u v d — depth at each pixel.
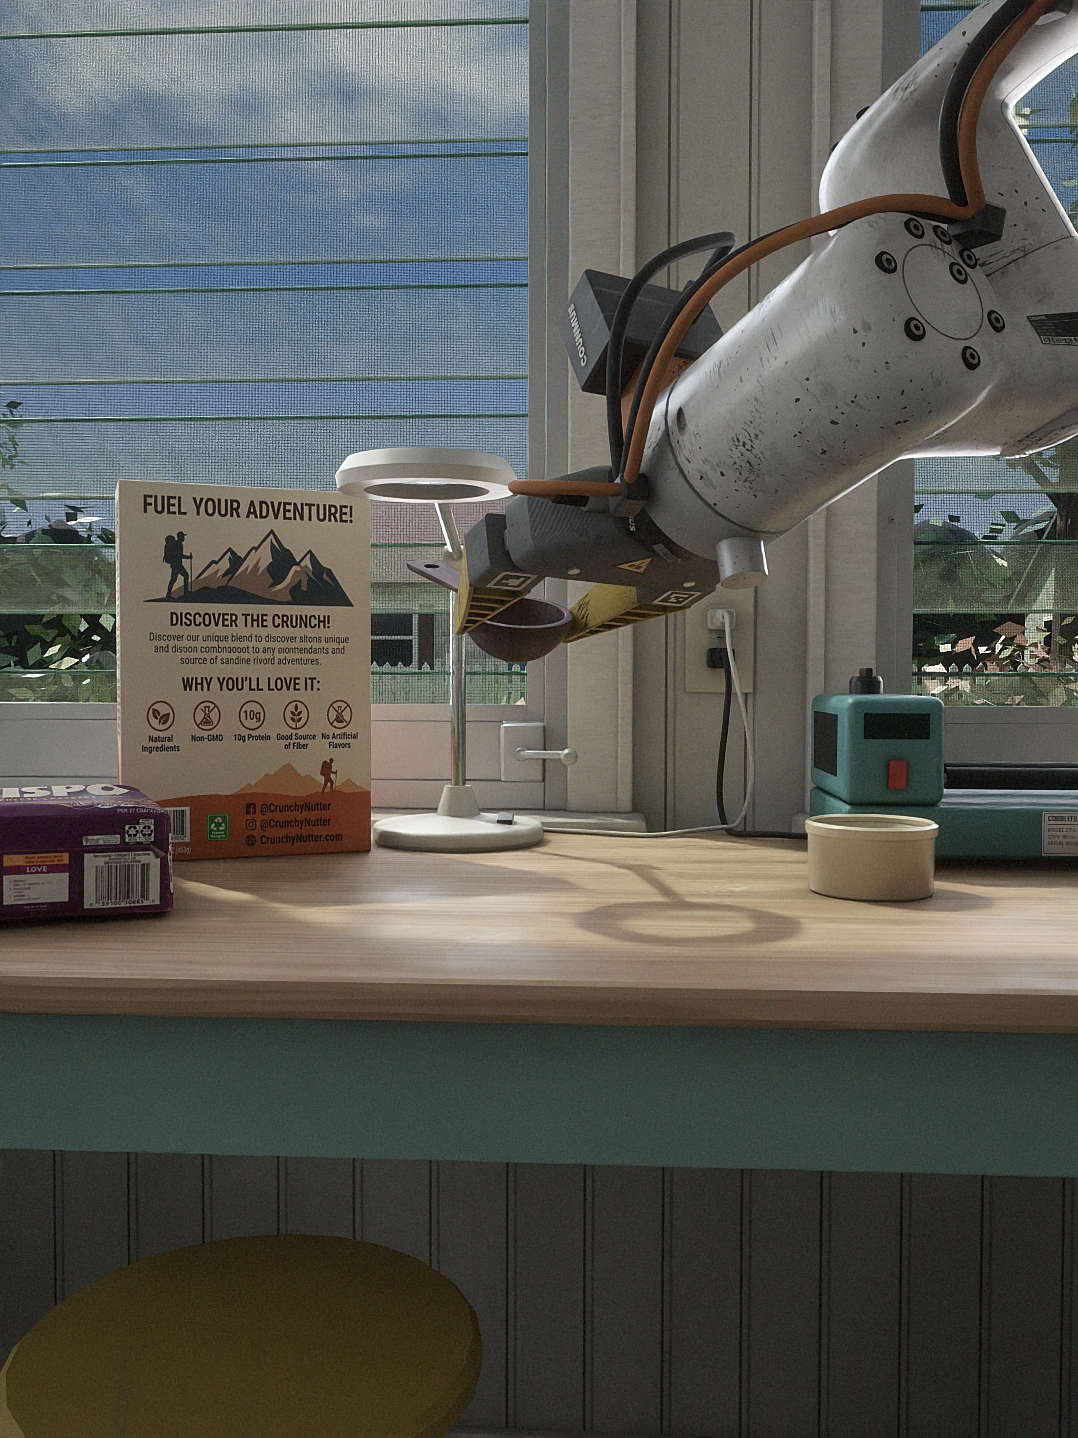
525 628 0.621
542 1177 1.284
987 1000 0.584
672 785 1.262
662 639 1.258
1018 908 0.791
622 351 0.468
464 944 0.681
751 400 0.421
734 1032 0.645
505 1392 1.294
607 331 0.513
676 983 0.598
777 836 1.110
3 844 0.714
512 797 1.275
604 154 1.228
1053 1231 1.253
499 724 1.282
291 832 1.014
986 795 1.030
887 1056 0.640
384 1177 1.295
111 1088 0.667
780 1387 1.276
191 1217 1.310
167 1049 0.664
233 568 0.990
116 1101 0.667
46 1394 0.743
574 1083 0.651
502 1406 1.295
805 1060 0.643
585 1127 0.652
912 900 0.816
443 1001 0.600
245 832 1.001
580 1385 1.289
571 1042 0.650
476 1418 1.297
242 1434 0.704
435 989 0.600
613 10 1.223
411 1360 0.780
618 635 1.238
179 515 0.974
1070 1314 1.255
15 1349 0.795
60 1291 1.321
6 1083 0.671
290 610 1.008
